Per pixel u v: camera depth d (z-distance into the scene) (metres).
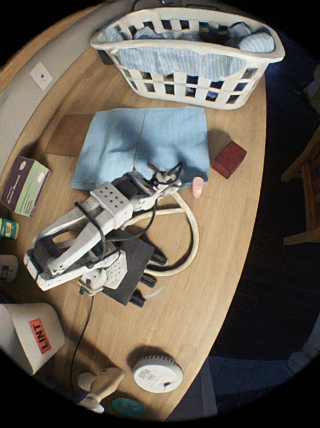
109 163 0.500
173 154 0.497
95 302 0.436
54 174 0.541
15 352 0.268
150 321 0.411
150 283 0.417
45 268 0.186
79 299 0.442
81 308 0.435
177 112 0.524
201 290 0.416
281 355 1.058
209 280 0.419
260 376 1.028
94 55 0.658
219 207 0.456
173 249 0.447
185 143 0.501
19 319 0.272
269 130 1.560
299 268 1.246
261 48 0.250
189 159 0.491
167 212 0.458
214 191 0.467
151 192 0.282
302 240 1.009
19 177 0.460
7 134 0.451
